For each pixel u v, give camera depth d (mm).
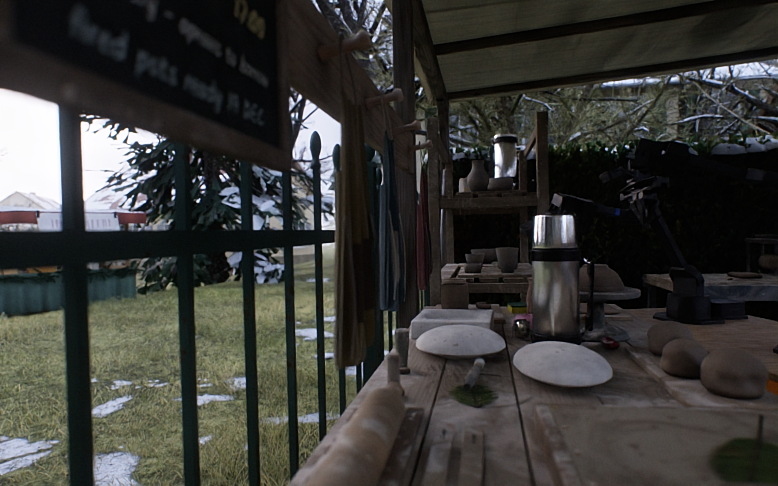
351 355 586
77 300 461
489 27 2244
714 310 1651
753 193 3129
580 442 521
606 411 607
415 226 1558
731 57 2936
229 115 401
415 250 1552
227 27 400
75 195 461
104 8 269
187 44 344
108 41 271
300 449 2470
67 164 458
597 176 3259
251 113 440
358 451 478
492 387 838
